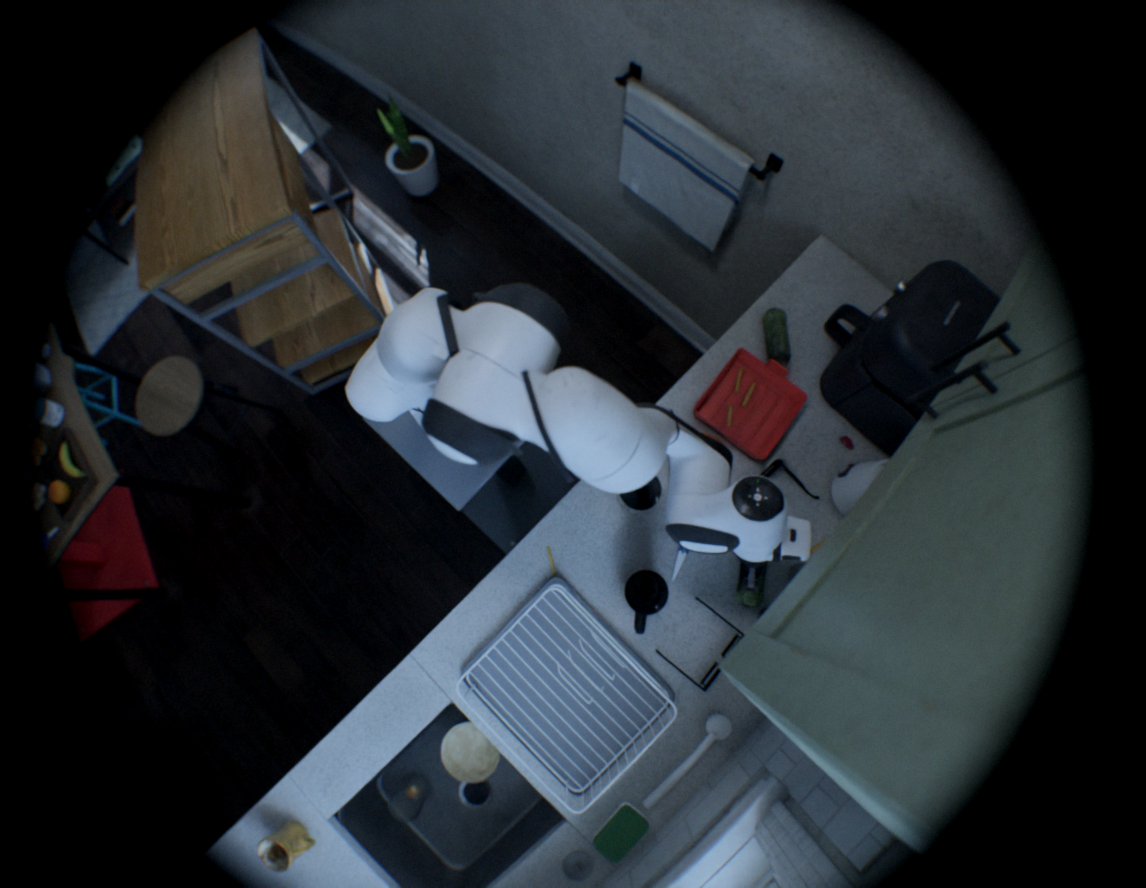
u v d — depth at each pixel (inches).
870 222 40.16
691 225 55.40
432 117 89.39
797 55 32.97
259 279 66.84
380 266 87.41
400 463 79.35
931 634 11.07
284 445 80.98
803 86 34.87
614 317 83.05
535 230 87.41
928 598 12.28
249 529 78.17
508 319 19.63
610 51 46.57
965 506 13.93
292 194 48.29
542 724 37.24
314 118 96.61
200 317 54.27
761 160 44.20
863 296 43.68
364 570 75.95
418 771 44.40
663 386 80.07
